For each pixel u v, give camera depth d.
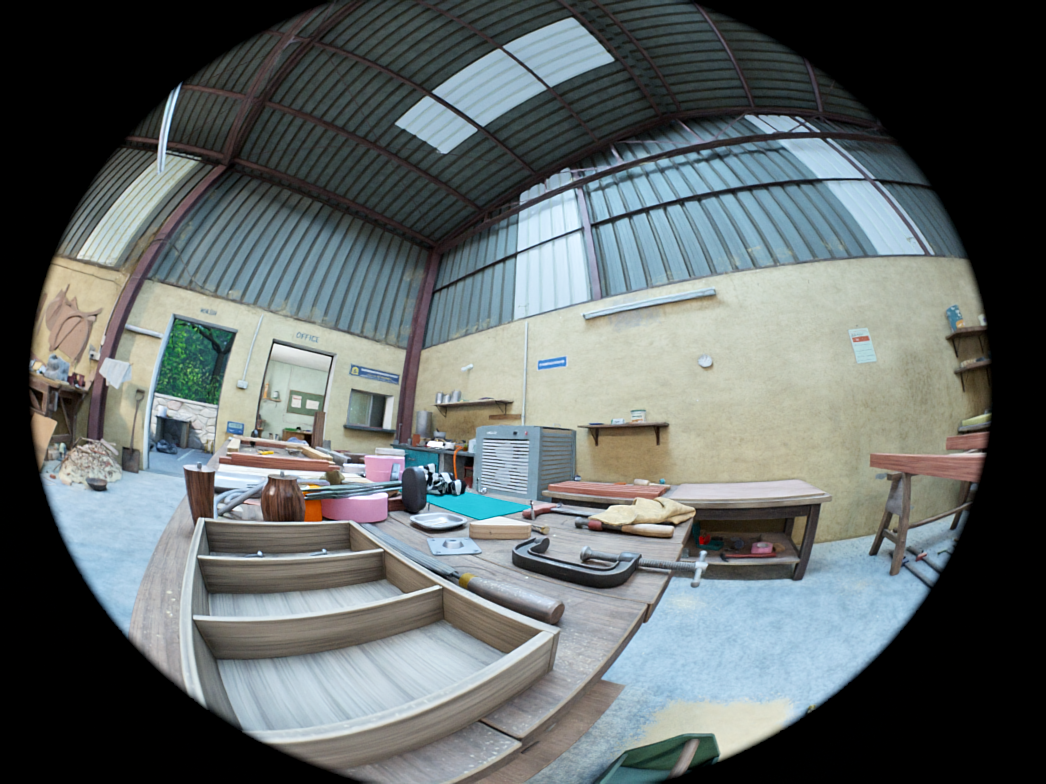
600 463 2.287
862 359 1.027
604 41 0.973
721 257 1.974
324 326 3.442
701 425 1.840
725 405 1.751
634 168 2.702
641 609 0.180
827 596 0.428
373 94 1.711
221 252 2.203
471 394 3.458
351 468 0.965
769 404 1.529
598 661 0.112
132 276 1.046
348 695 0.054
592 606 0.198
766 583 0.804
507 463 2.188
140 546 0.386
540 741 0.139
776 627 0.432
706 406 1.845
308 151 2.295
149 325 1.456
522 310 3.379
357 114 1.965
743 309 1.747
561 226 3.289
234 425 2.289
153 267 1.385
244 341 2.530
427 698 0.052
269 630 0.072
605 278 2.762
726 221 1.935
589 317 2.630
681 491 1.500
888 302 0.812
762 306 1.641
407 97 1.908
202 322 2.114
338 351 3.562
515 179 3.716
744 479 1.531
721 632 0.559
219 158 1.496
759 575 0.914
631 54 1.167
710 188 2.057
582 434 2.456
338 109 1.765
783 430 1.422
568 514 0.585
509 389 3.098
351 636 0.108
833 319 1.218
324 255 3.458
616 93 1.969
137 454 1.190
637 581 0.241
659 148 2.482
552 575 0.270
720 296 1.883
